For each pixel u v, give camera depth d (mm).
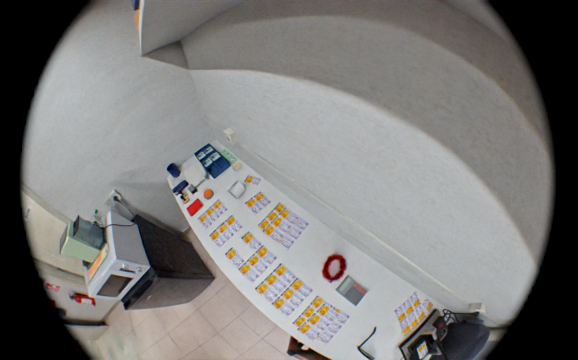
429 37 81
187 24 245
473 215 154
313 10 157
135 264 420
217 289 1127
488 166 100
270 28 234
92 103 255
